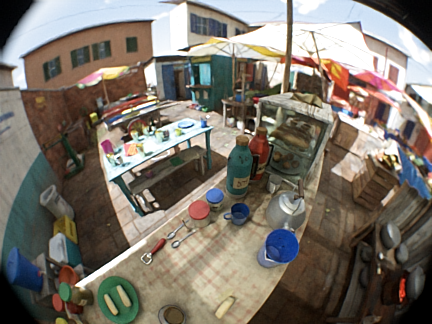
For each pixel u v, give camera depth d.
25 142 0.620
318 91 6.750
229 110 4.774
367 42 2.450
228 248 0.462
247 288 0.331
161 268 0.382
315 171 0.805
